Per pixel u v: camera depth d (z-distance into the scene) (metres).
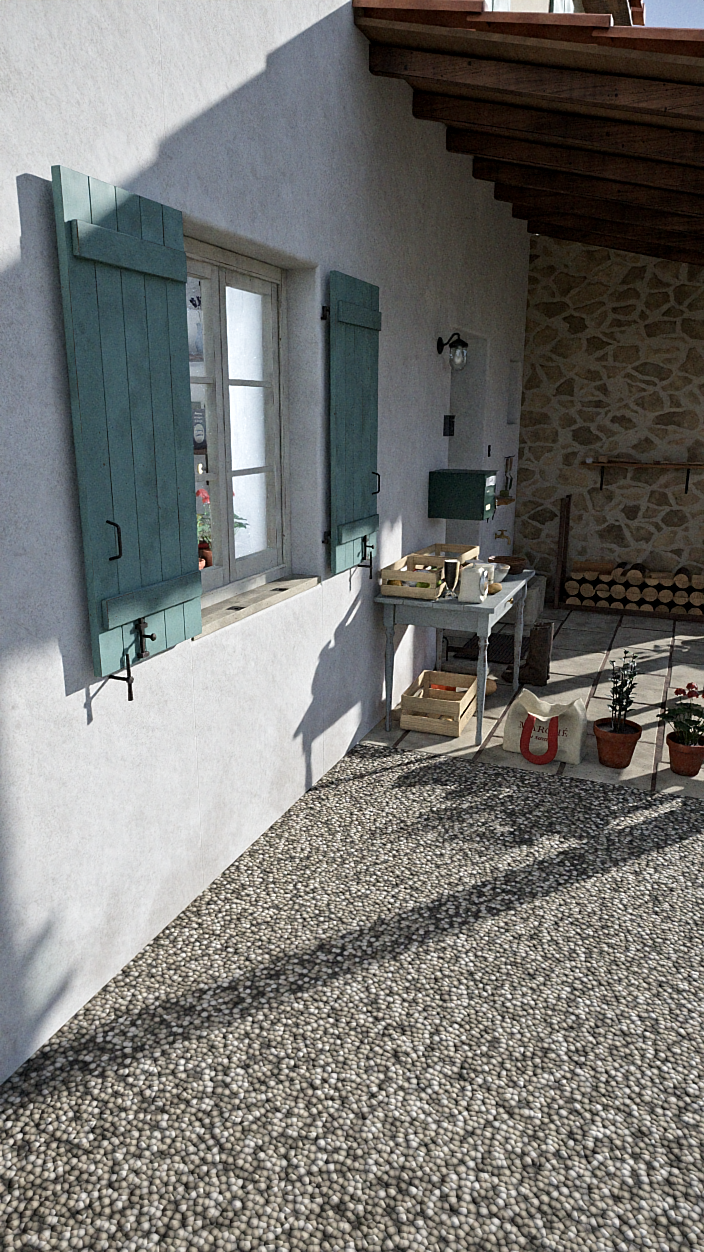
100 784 2.309
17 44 1.778
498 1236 1.696
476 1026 2.274
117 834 2.406
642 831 3.333
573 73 3.182
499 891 2.912
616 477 6.913
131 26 2.101
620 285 6.545
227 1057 2.160
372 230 3.680
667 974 2.488
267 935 2.662
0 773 1.956
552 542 7.251
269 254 2.961
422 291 4.392
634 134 3.651
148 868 2.573
